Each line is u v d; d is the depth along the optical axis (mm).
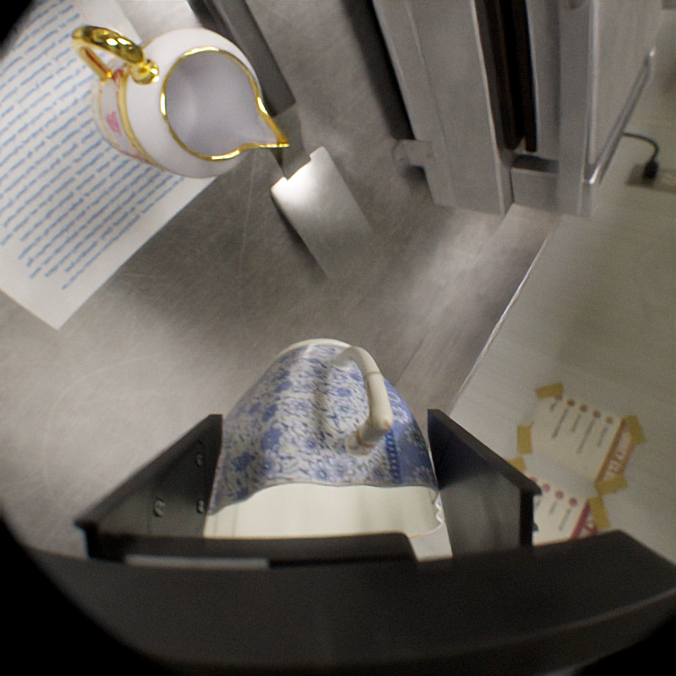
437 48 335
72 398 257
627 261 657
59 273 230
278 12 291
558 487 487
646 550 50
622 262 659
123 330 275
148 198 262
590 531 443
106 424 282
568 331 617
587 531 444
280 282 379
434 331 661
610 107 337
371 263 483
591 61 280
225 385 364
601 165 412
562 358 594
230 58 184
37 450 243
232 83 226
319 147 367
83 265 241
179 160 187
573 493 477
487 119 365
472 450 97
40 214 213
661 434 481
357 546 62
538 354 611
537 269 709
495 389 599
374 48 380
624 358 560
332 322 459
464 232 657
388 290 531
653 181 737
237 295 345
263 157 324
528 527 71
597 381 554
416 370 627
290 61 314
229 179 306
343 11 337
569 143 337
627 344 571
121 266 261
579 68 280
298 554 59
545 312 651
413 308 600
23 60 178
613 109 349
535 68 312
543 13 273
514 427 555
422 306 620
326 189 379
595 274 663
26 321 222
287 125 308
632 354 560
